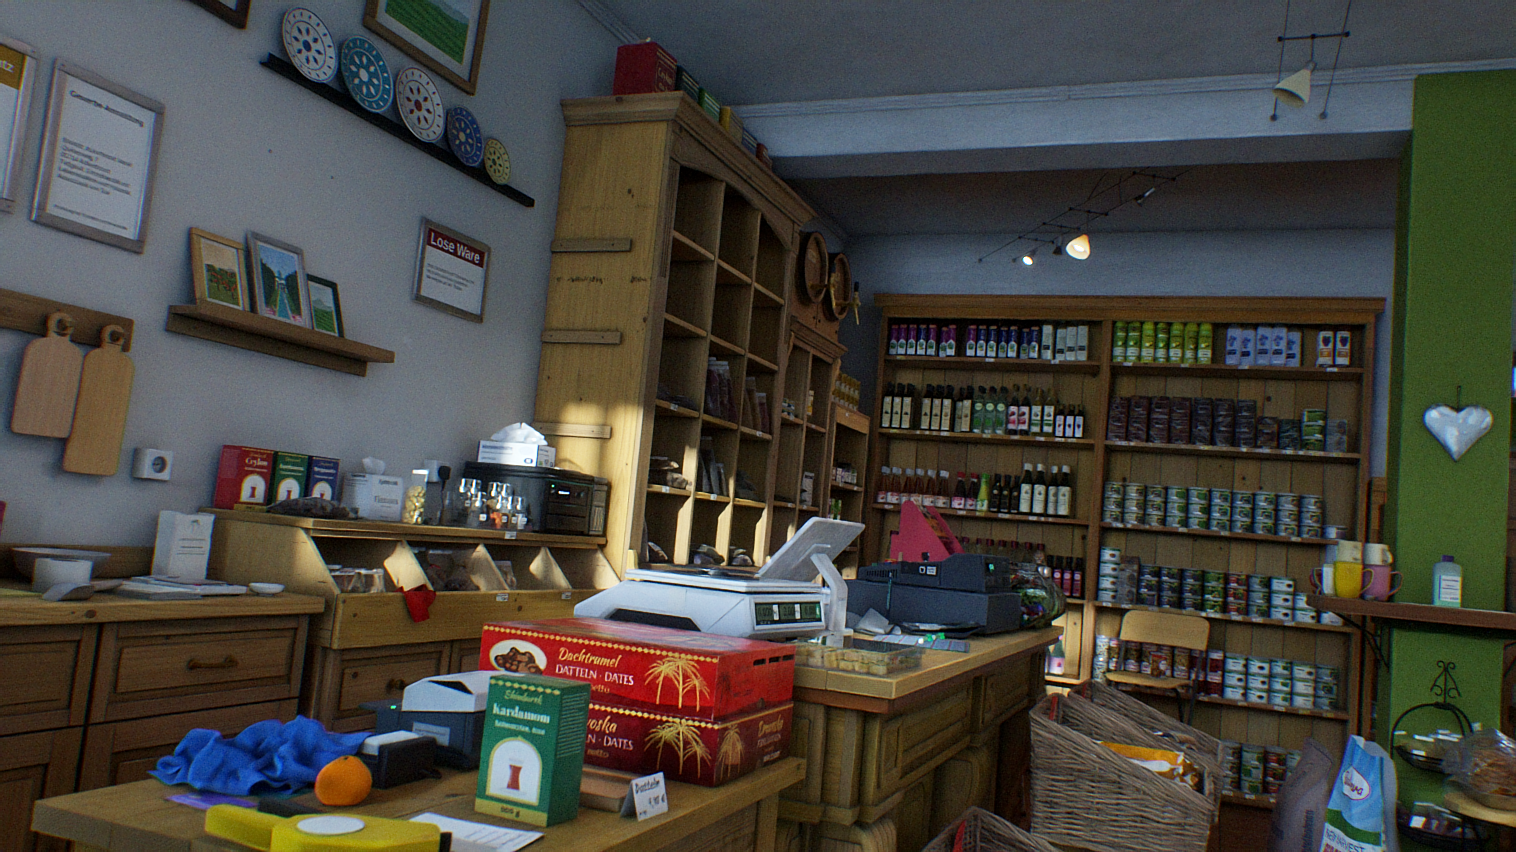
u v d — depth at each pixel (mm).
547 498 3529
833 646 2009
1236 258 6309
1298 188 5563
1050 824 2504
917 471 6552
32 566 2225
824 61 4601
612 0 4238
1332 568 4042
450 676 1562
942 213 6516
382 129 3268
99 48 2452
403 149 3357
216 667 2249
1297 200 5738
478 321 3714
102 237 2467
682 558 4285
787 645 1815
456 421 3653
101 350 2438
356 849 1038
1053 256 6685
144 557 2597
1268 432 5879
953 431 6764
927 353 6601
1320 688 5759
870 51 4468
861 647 2005
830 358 5765
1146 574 6120
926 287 6948
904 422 6605
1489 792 3271
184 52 2649
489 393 3809
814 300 5393
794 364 5511
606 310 3996
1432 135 4119
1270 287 6226
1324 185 5489
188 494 2720
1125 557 6072
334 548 2998
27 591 2057
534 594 3273
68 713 2005
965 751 2735
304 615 2511
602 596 2147
